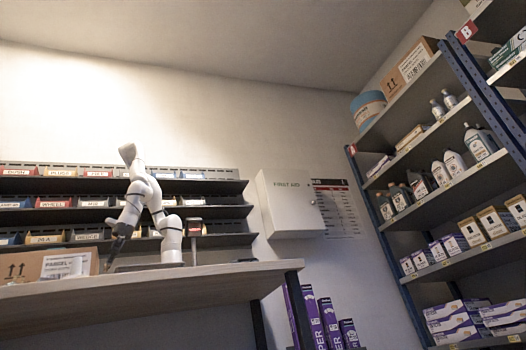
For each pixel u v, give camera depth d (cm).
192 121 257.7
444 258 206.8
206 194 226.5
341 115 317.9
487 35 204.5
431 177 227.2
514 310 175.1
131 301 150.5
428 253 220.9
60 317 148.9
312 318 194.6
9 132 210.1
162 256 163.9
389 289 234.7
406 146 233.4
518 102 203.0
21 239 176.5
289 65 298.1
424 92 236.7
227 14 249.2
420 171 236.6
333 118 312.0
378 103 278.1
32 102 224.9
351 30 279.7
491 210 183.5
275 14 255.6
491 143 189.5
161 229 170.7
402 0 266.5
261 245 221.1
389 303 229.1
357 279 230.7
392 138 279.1
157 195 173.7
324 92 328.1
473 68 191.2
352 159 281.4
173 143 241.6
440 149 231.9
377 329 216.9
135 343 172.9
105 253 186.8
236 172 243.8
